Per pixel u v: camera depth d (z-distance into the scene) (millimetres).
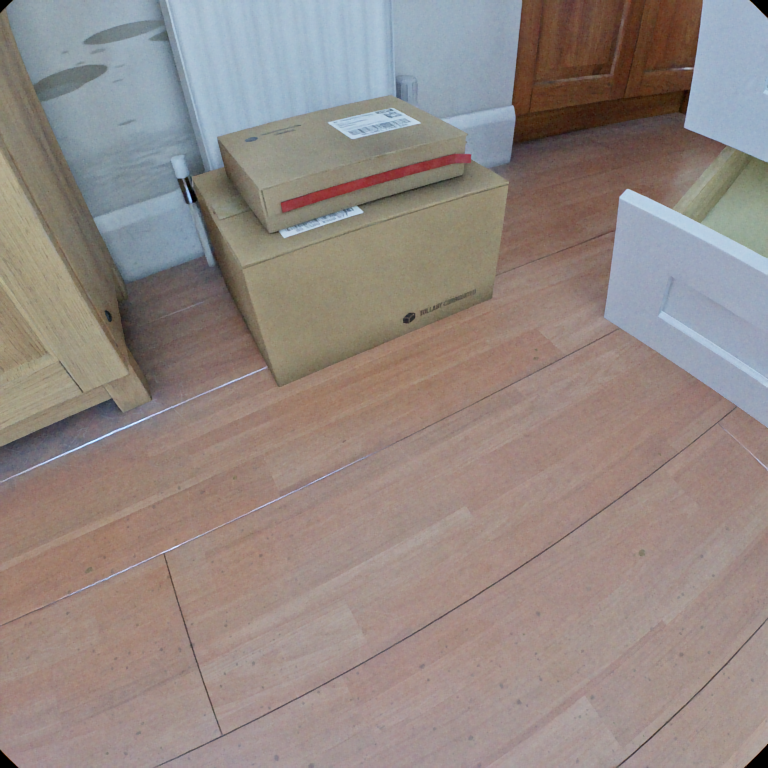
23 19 484
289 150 536
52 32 516
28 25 494
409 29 760
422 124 575
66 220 497
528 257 812
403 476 541
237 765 353
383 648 419
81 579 464
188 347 694
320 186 506
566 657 404
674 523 483
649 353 653
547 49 929
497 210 614
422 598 450
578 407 595
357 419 596
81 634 425
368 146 532
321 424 593
